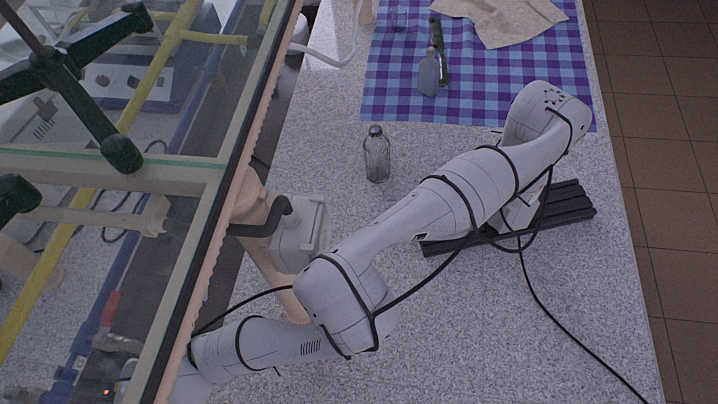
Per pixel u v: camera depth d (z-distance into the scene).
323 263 0.461
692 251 1.784
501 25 1.260
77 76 0.505
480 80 1.166
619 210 0.931
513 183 0.562
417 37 1.272
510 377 0.773
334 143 1.089
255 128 0.520
